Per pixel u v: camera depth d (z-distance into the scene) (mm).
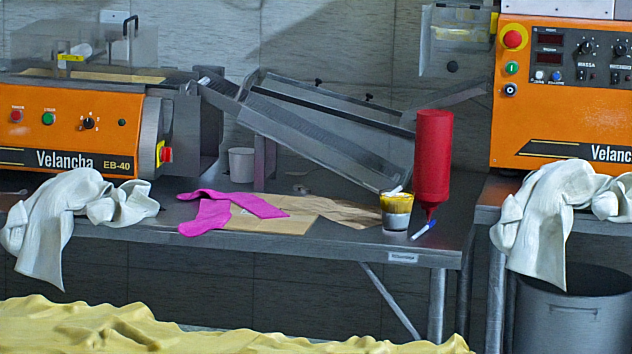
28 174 4067
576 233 4252
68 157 3939
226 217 3699
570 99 3696
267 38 4286
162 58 4348
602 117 3692
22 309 2776
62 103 3949
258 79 4314
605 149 3706
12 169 3973
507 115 3729
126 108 3923
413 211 3867
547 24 3669
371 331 4408
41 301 2797
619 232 3506
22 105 3964
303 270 4405
